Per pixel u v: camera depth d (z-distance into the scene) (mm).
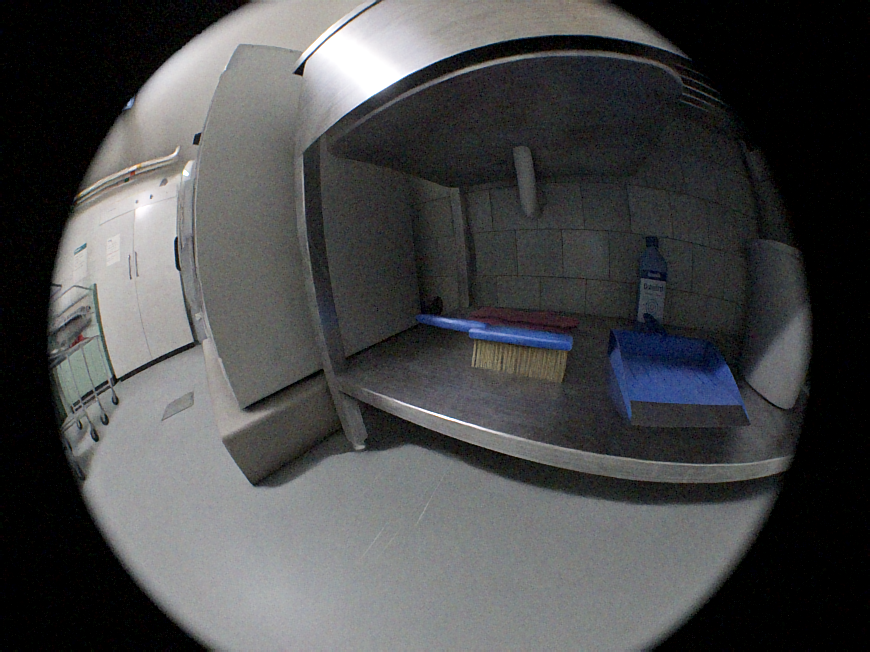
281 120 300
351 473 408
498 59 104
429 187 784
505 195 649
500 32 62
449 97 183
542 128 239
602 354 357
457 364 395
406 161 390
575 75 96
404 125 248
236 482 337
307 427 459
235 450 314
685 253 365
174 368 1063
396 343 524
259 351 402
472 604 158
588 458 174
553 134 251
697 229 307
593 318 562
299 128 229
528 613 125
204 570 106
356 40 115
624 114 128
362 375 387
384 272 674
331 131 248
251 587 128
